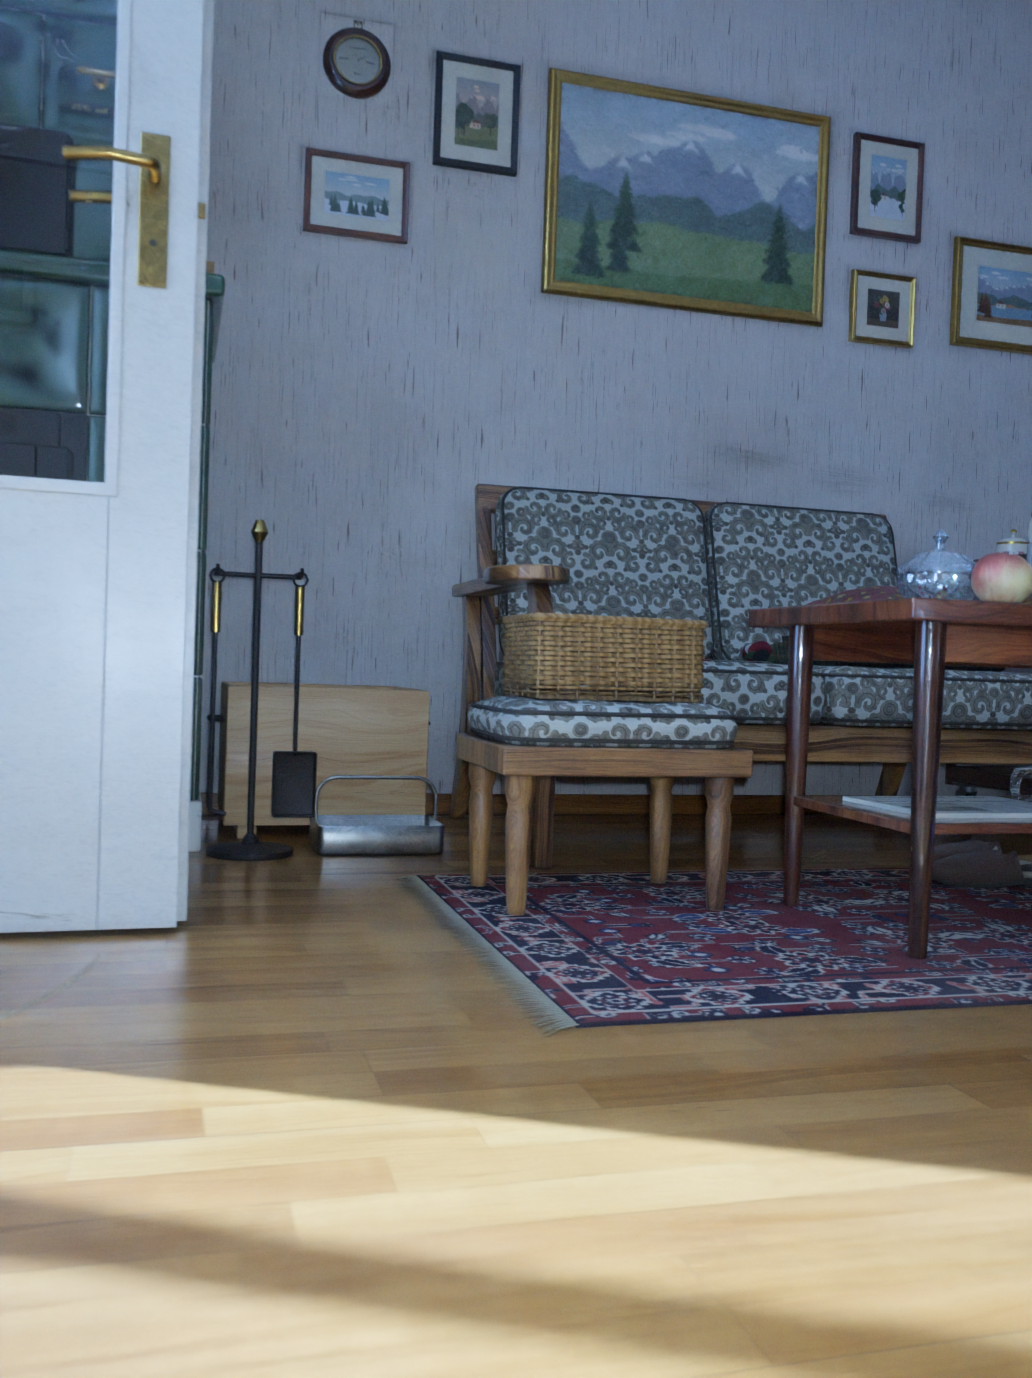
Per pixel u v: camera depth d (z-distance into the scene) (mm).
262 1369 669
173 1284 755
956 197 3478
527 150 3128
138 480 1666
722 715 1940
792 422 3357
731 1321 735
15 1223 828
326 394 3006
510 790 1860
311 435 2999
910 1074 1204
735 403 3308
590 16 3164
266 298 2960
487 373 3116
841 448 3400
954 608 1619
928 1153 1005
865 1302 763
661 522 3051
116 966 1509
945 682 2552
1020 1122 1083
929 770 1665
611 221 3182
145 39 1652
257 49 2937
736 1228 858
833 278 3378
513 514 2953
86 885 1660
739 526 3111
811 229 3341
